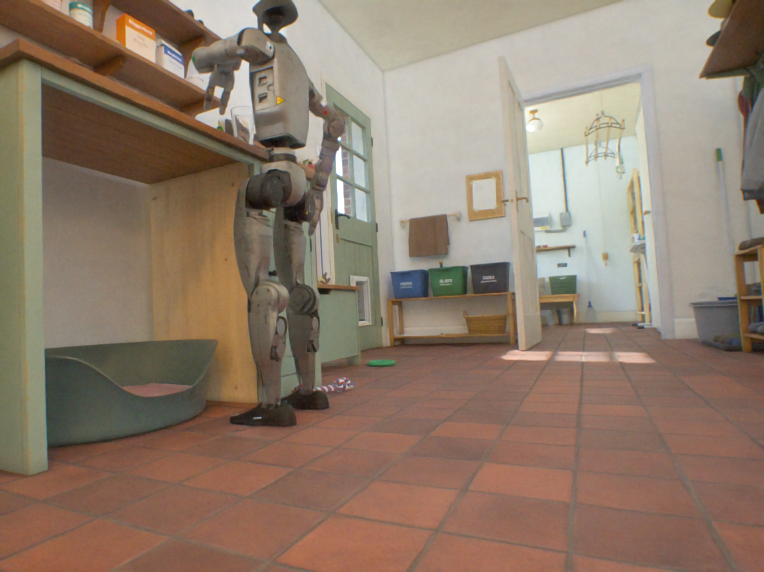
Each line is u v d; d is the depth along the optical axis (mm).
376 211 4185
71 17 1519
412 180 4416
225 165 1767
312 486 830
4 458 990
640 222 5691
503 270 3748
